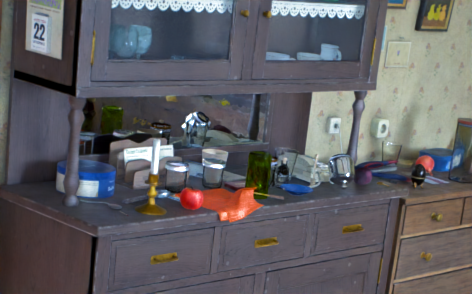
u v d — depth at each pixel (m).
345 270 4.166
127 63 3.397
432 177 4.743
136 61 3.422
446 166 4.926
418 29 4.828
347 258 4.155
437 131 5.167
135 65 3.420
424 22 4.848
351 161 4.094
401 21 4.765
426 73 4.987
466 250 4.750
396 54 4.792
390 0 4.651
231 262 3.713
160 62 3.486
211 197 3.709
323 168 4.219
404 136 5.001
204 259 3.620
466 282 4.820
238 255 3.728
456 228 4.659
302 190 3.964
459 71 5.158
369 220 4.180
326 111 4.585
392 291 4.460
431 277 4.619
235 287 3.766
